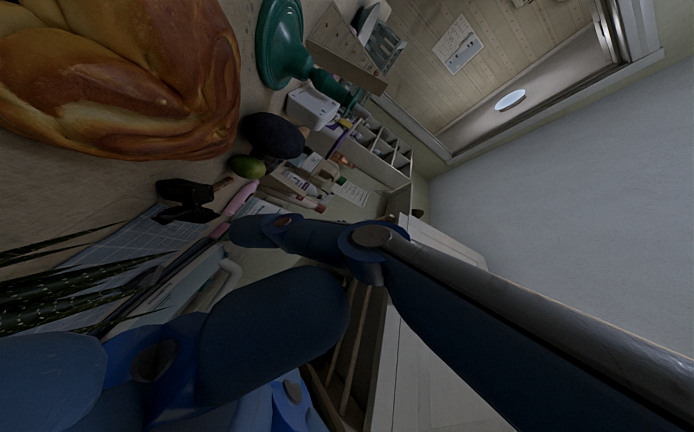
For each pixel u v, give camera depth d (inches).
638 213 21.20
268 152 9.01
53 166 3.65
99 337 9.99
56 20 2.29
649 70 28.95
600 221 23.36
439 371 13.66
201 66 3.27
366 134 43.02
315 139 17.77
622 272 19.50
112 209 5.46
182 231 10.22
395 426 10.05
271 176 15.52
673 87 25.97
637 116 27.27
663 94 26.40
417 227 22.53
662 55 26.95
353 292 17.53
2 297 2.41
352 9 10.01
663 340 15.58
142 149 3.80
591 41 44.79
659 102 26.18
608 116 30.60
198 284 13.12
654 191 21.27
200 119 4.39
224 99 4.31
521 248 28.69
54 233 4.51
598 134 30.09
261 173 10.13
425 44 59.54
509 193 36.60
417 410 11.48
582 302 20.41
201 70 3.32
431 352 14.12
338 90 7.71
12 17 2.07
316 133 16.98
